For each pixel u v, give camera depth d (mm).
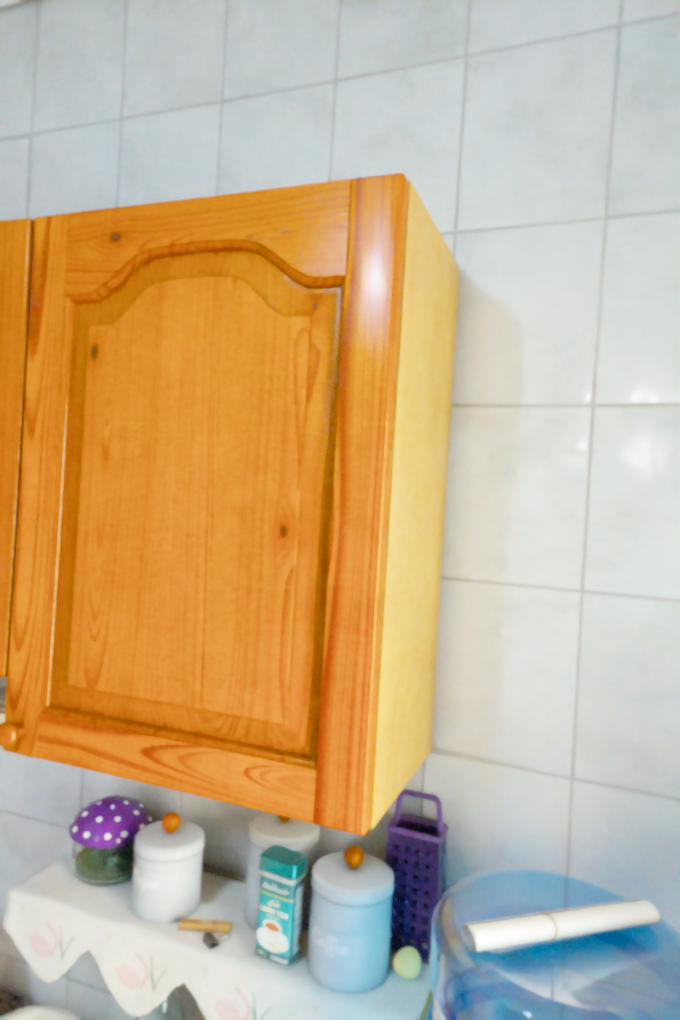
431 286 845
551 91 953
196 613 799
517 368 960
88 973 1198
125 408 842
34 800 1251
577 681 923
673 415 888
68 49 1262
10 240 912
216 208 800
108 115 1226
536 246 955
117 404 846
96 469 856
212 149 1148
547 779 933
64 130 1262
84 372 873
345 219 741
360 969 855
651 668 890
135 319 839
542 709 937
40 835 1244
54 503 880
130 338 842
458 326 991
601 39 931
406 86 1029
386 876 895
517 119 969
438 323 889
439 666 990
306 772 743
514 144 969
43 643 878
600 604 914
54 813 1234
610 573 910
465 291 989
